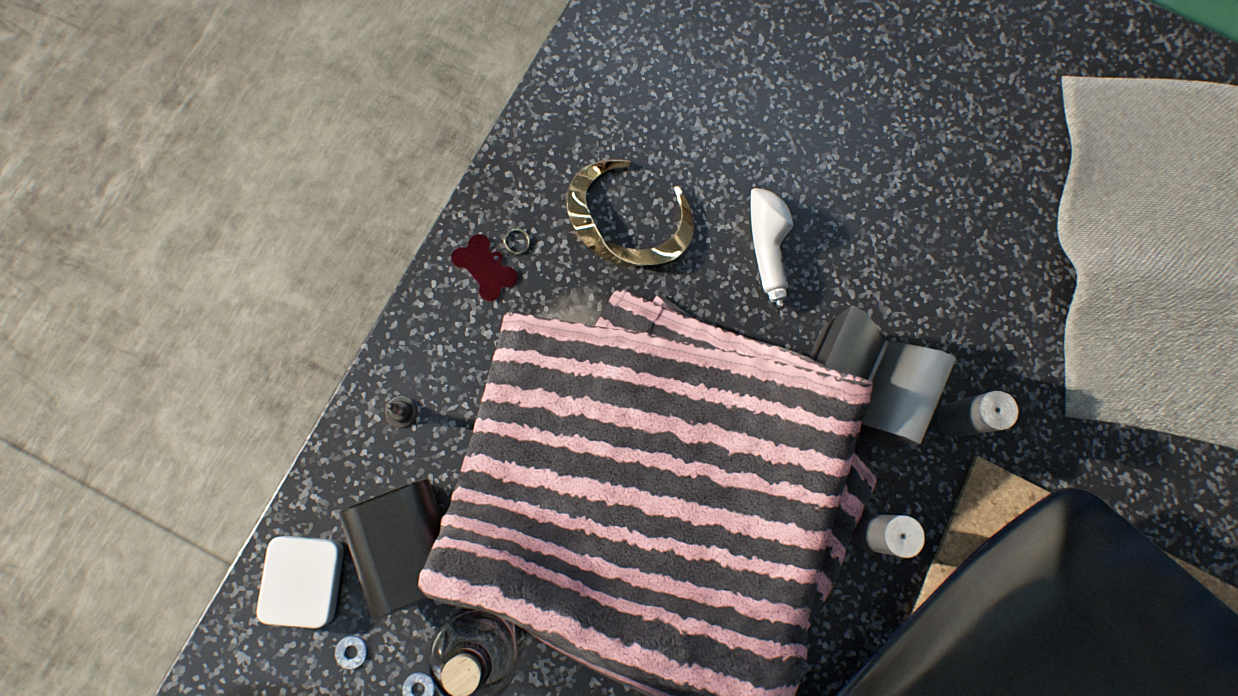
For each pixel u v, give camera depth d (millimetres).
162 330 1268
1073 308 454
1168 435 451
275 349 1271
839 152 478
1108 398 452
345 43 1391
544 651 409
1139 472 446
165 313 1274
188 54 1371
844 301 458
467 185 461
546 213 460
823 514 394
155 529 1203
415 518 389
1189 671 406
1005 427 395
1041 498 435
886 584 425
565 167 466
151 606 1180
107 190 1312
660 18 491
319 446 425
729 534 397
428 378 436
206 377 1256
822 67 489
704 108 479
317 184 1333
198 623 403
